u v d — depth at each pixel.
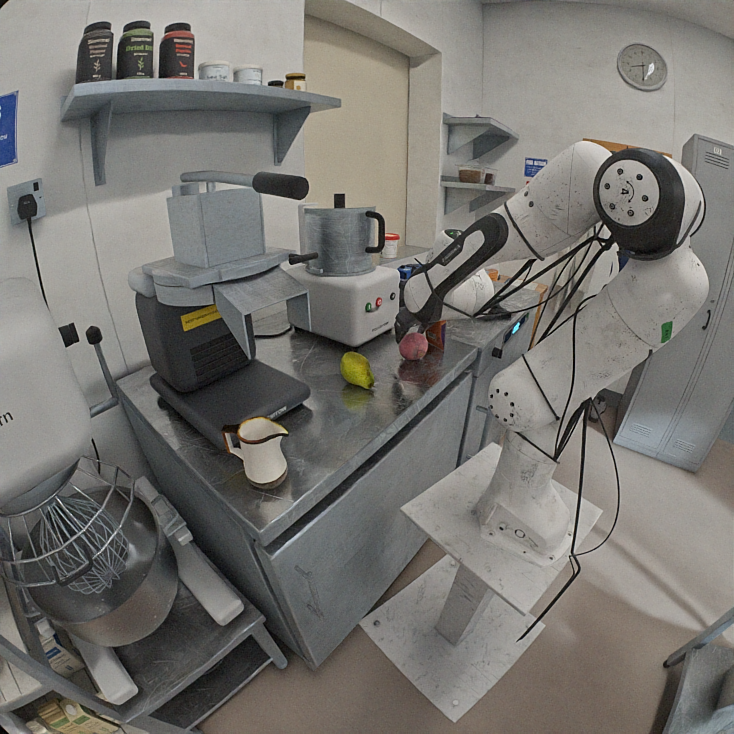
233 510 0.497
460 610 0.900
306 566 0.596
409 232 2.084
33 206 0.490
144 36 0.459
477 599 0.816
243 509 0.498
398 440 0.761
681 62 1.083
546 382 0.463
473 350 0.971
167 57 0.534
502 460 0.632
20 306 0.308
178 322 0.592
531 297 1.446
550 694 0.805
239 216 0.500
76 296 0.685
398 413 0.719
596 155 0.347
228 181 0.456
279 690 0.861
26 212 0.481
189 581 0.715
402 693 0.870
